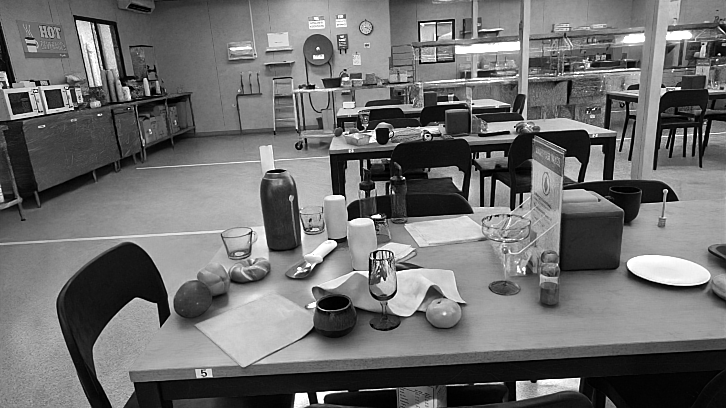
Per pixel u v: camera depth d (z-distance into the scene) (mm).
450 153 2813
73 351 1045
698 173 4725
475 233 1443
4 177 4907
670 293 1038
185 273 3155
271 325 1011
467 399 1171
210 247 3591
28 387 2078
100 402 1092
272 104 9528
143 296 1448
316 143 8012
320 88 7383
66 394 2015
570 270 1176
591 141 3023
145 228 4138
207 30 9148
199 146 8510
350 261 1313
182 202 4893
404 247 1359
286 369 888
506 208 2654
